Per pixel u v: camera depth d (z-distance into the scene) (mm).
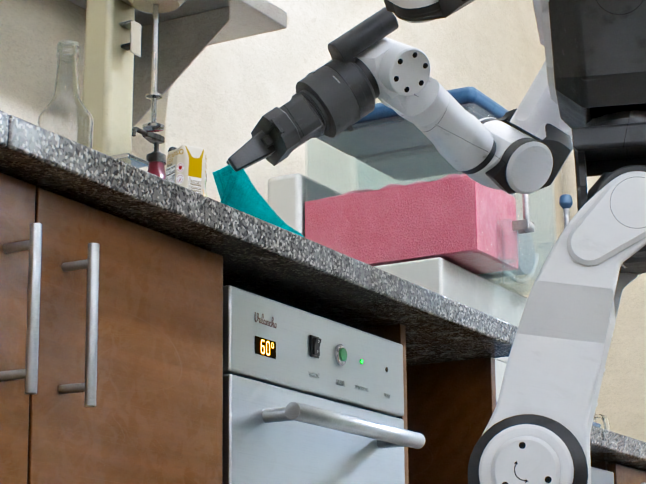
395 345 2406
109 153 2375
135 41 2425
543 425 2006
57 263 1740
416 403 2784
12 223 1683
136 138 2958
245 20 2928
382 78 2238
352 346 2293
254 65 3352
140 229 1880
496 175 2365
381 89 2256
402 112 2331
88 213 1798
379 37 2249
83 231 1786
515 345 2056
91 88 2407
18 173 1700
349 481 2237
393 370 2391
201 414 1939
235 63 3289
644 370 4560
